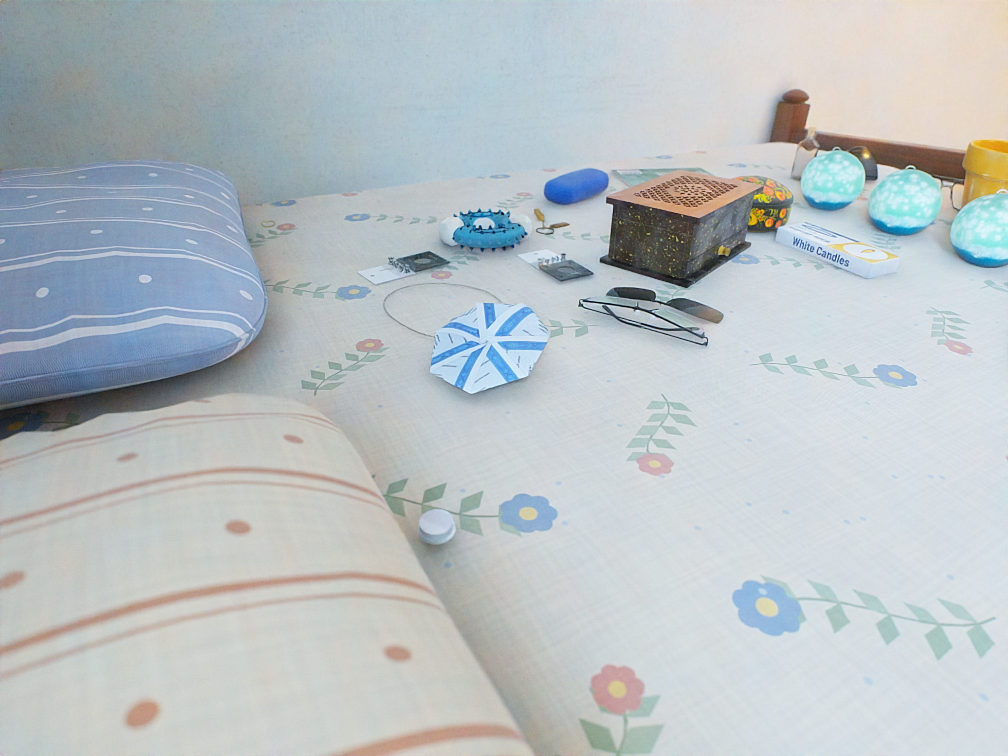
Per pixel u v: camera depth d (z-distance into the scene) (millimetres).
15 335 460
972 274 818
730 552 403
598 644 343
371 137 1196
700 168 1284
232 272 568
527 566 389
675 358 619
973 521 441
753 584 381
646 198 783
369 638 219
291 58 1067
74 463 285
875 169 1223
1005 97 2159
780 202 919
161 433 313
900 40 1765
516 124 1327
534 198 1096
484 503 438
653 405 550
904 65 1824
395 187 1151
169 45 976
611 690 322
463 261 836
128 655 186
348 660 205
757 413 543
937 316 713
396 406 541
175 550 227
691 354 626
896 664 337
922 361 630
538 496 447
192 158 1068
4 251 507
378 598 242
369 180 1234
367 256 843
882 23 1699
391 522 317
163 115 1017
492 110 1286
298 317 683
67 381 477
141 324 488
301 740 173
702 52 1463
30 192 643
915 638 354
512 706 312
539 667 332
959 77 1978
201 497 257
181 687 180
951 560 408
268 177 1142
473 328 592
